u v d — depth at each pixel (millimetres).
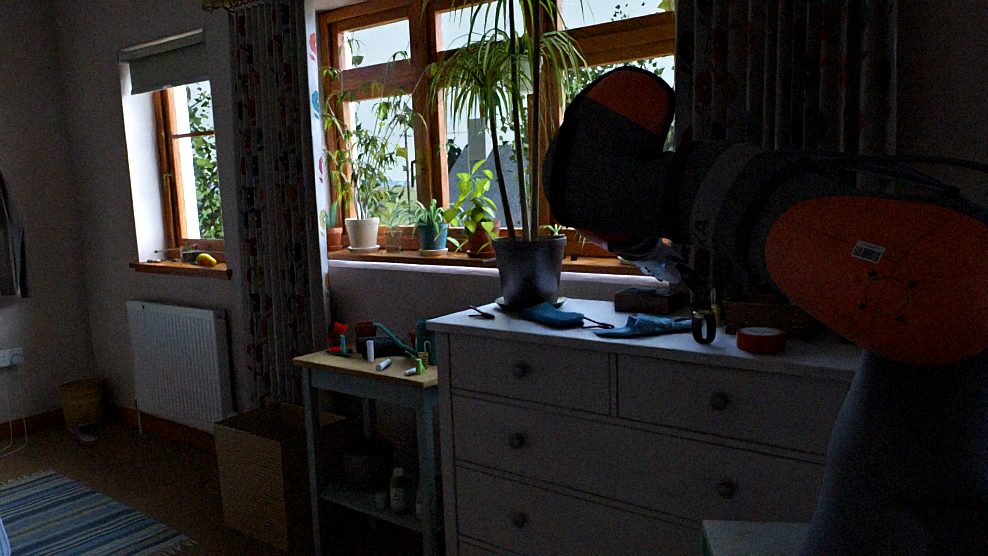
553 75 2465
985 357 739
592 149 930
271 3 2843
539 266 1939
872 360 806
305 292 2904
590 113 944
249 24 2955
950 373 750
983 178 1617
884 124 1676
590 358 1626
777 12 1778
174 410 3701
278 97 2887
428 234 2675
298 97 2830
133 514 2995
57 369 4207
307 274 2906
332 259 2943
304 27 2781
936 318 641
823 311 719
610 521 1650
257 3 2892
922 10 1645
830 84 1712
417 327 2290
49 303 4155
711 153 848
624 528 1631
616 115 932
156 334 3710
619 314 1881
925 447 714
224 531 2820
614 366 1591
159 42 3588
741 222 801
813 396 1348
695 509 1520
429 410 2157
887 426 745
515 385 1764
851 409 794
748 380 1417
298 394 3006
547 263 1946
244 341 3207
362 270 2861
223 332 3420
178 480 3338
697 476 1508
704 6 1870
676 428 1524
